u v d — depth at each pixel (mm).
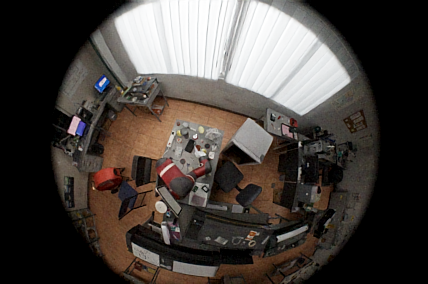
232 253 752
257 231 816
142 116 1986
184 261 605
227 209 1428
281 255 1317
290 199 1335
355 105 506
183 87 1758
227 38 765
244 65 1013
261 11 308
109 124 1727
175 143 1189
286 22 310
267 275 938
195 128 1279
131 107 2008
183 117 2105
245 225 877
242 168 1968
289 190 1456
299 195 1166
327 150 985
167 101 2171
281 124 1476
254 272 1101
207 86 1644
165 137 1935
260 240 777
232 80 1333
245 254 747
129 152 1722
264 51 748
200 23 547
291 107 1419
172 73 1344
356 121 679
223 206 1470
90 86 868
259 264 1228
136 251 498
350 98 519
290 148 1781
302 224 1010
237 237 769
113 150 1647
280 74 954
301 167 1326
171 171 425
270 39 578
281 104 1455
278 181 1981
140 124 1928
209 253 857
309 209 1064
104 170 981
